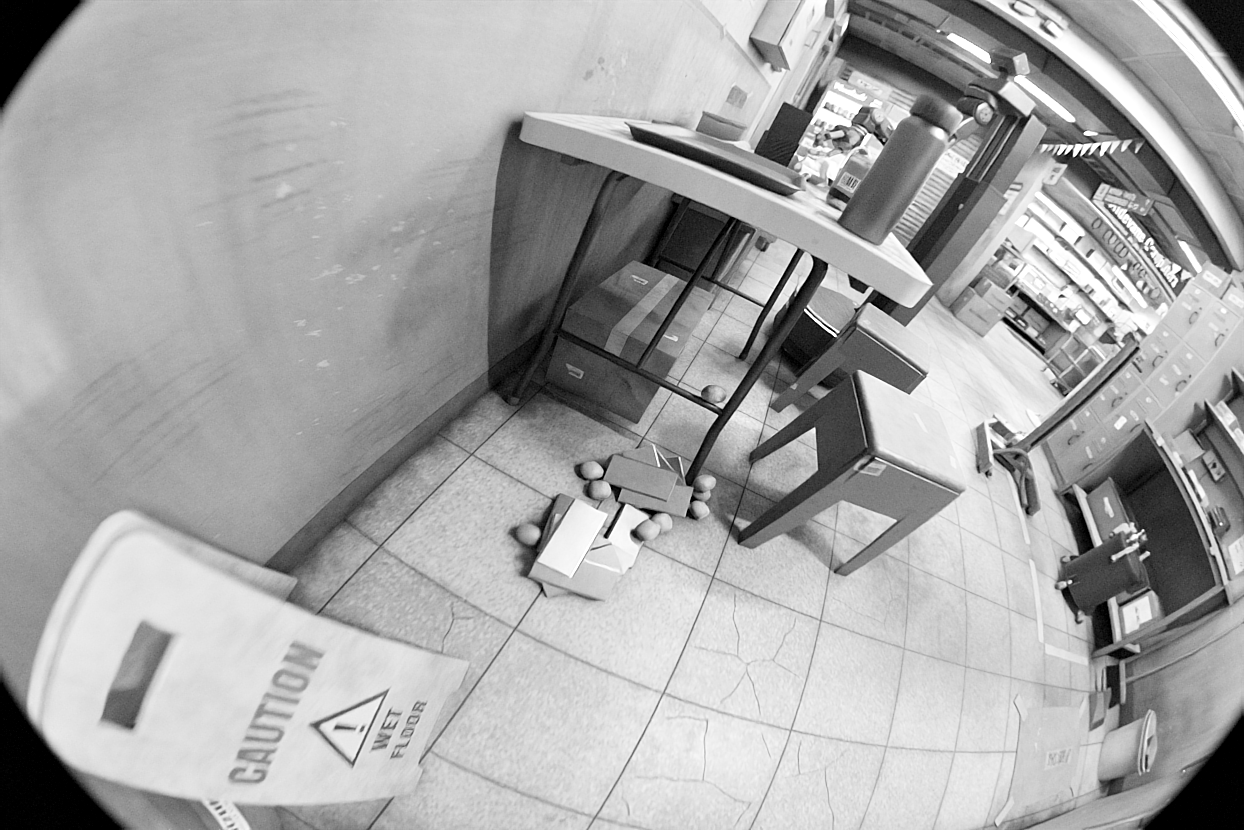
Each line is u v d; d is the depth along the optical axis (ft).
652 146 1.550
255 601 0.595
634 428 3.561
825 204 1.953
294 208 0.948
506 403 3.325
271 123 0.671
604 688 1.953
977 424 6.140
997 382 8.622
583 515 2.488
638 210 4.007
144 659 0.368
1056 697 2.181
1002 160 2.883
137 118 0.292
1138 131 2.886
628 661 2.121
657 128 1.901
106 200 0.345
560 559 2.302
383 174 1.192
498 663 1.897
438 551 2.281
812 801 1.493
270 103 0.620
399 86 0.956
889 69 9.708
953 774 1.587
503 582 2.278
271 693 0.567
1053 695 2.208
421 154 1.283
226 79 0.445
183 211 0.592
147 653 0.387
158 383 0.746
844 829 1.280
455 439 2.919
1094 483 5.114
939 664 2.485
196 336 0.834
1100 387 3.791
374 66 0.812
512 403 3.307
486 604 2.141
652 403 3.860
